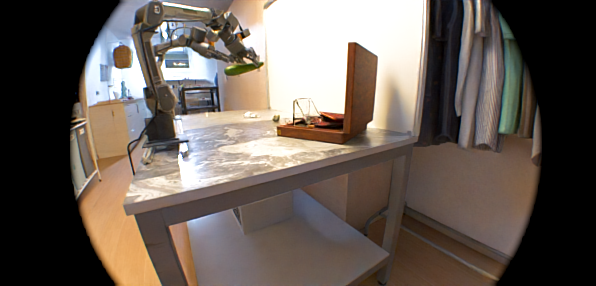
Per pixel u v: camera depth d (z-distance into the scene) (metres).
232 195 0.429
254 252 0.937
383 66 0.861
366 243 0.987
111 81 3.986
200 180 0.410
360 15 0.908
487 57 0.655
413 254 1.182
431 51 0.798
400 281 1.003
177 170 0.461
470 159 1.149
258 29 2.104
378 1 0.815
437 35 0.726
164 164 0.499
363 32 0.914
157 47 1.045
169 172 0.449
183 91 3.526
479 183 1.117
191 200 0.374
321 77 1.224
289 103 1.605
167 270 0.382
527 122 0.589
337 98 1.137
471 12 0.613
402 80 0.800
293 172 0.491
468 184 1.175
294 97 1.526
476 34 0.645
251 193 0.453
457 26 0.720
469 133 0.777
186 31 4.793
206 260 0.875
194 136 0.809
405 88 0.795
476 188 1.135
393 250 0.928
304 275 0.812
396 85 0.826
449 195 1.288
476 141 0.762
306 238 1.032
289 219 1.188
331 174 0.578
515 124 0.653
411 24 0.721
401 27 0.757
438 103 0.941
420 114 0.757
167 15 0.578
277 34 1.592
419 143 0.969
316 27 1.185
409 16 0.720
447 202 1.304
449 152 1.256
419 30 0.701
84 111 2.621
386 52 0.836
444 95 0.819
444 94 0.818
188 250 1.222
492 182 1.053
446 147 1.268
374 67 0.786
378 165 1.379
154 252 0.361
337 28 1.046
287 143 0.688
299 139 0.742
